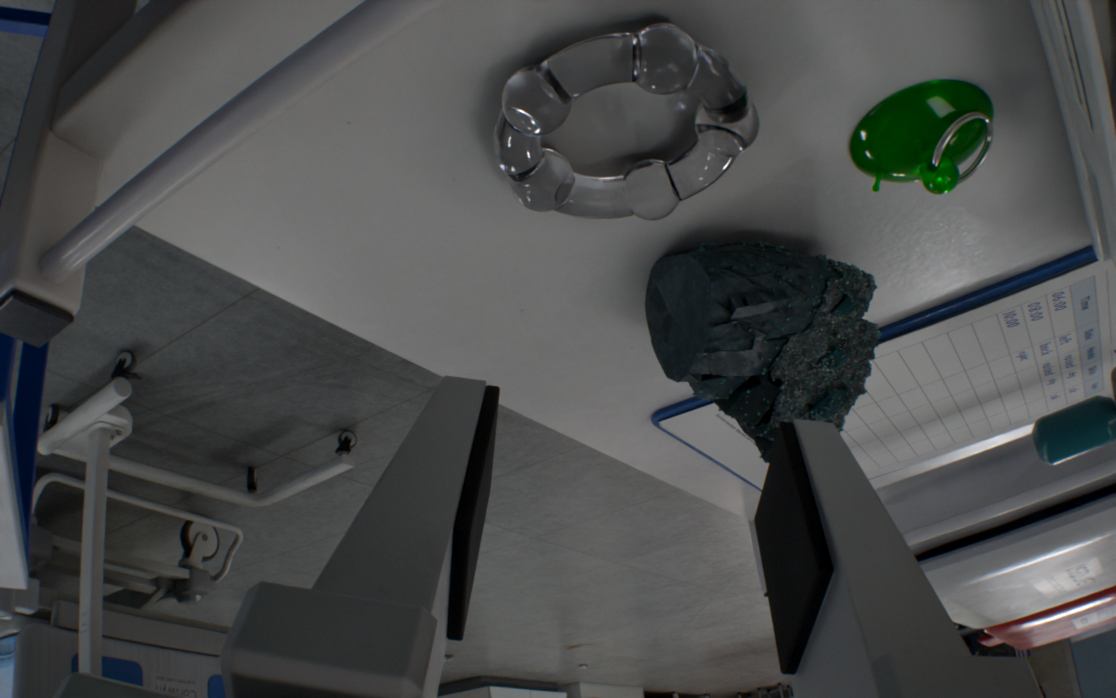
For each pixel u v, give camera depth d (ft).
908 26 0.904
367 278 1.192
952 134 0.990
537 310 1.314
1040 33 0.875
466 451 0.386
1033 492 1.997
